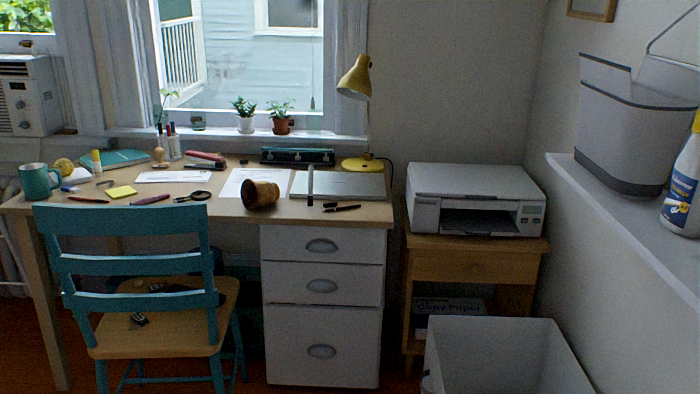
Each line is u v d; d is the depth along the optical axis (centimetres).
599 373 135.5
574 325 152.2
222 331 148.0
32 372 193.4
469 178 177.8
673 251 82.6
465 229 163.2
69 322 221.9
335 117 201.7
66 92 208.9
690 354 98.8
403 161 209.6
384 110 201.7
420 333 191.0
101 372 144.5
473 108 200.1
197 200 161.0
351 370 176.9
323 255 157.4
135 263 123.5
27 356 201.5
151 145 209.0
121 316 153.1
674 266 78.1
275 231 154.7
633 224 91.8
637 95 114.6
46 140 204.3
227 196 165.5
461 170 185.3
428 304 204.5
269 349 174.6
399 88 198.1
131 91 200.6
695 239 86.8
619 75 96.7
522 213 166.2
